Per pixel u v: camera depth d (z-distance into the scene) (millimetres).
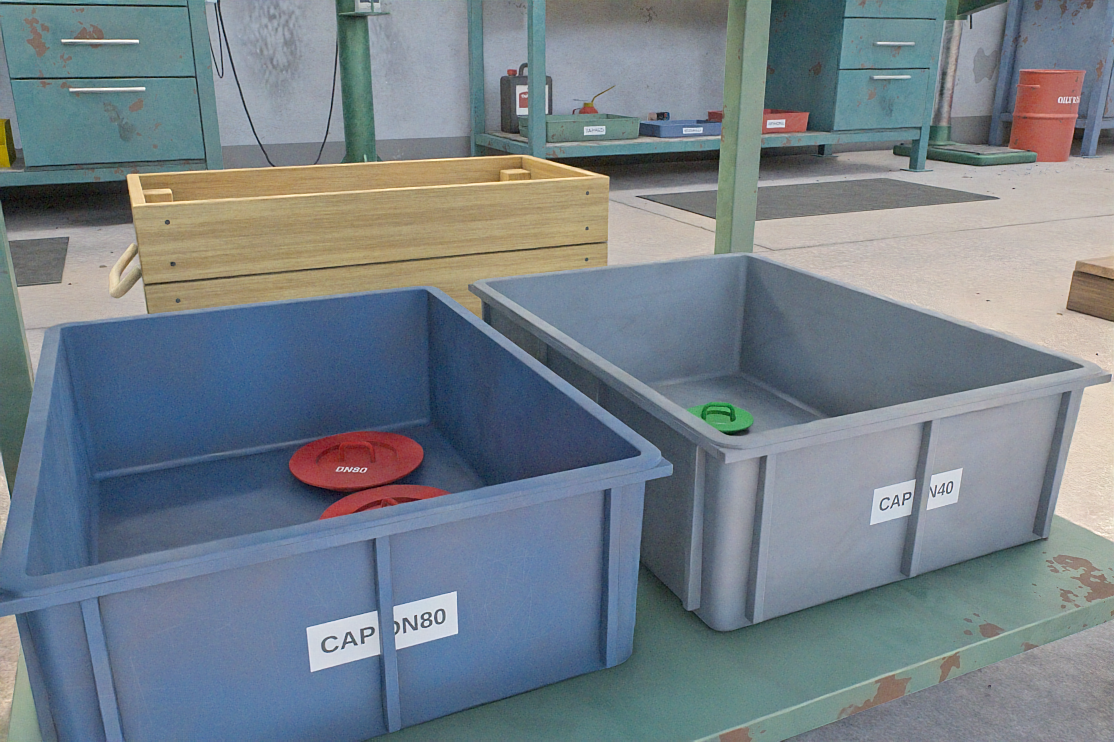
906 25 3880
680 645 668
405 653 564
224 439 958
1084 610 718
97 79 2715
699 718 596
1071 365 777
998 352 842
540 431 754
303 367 972
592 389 803
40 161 2716
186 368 923
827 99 3889
